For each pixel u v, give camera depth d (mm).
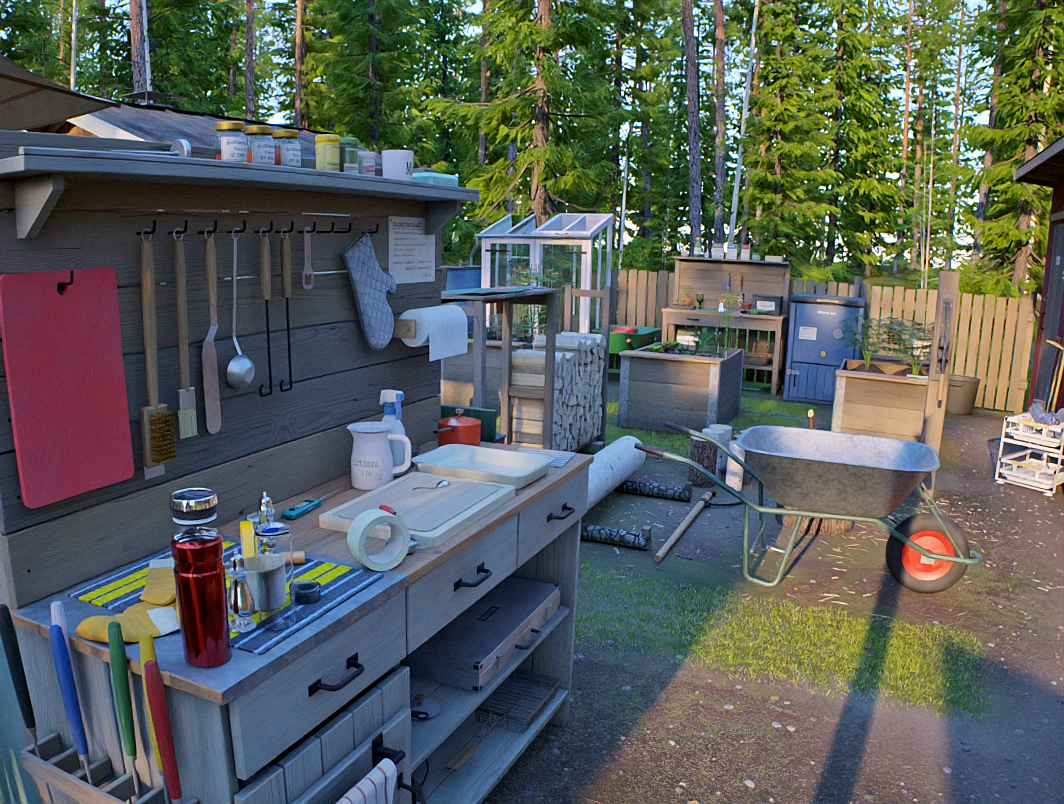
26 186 1218
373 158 1953
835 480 3432
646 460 5915
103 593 1424
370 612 1450
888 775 2300
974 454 6251
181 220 1567
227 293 1714
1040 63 11835
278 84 27045
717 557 4069
